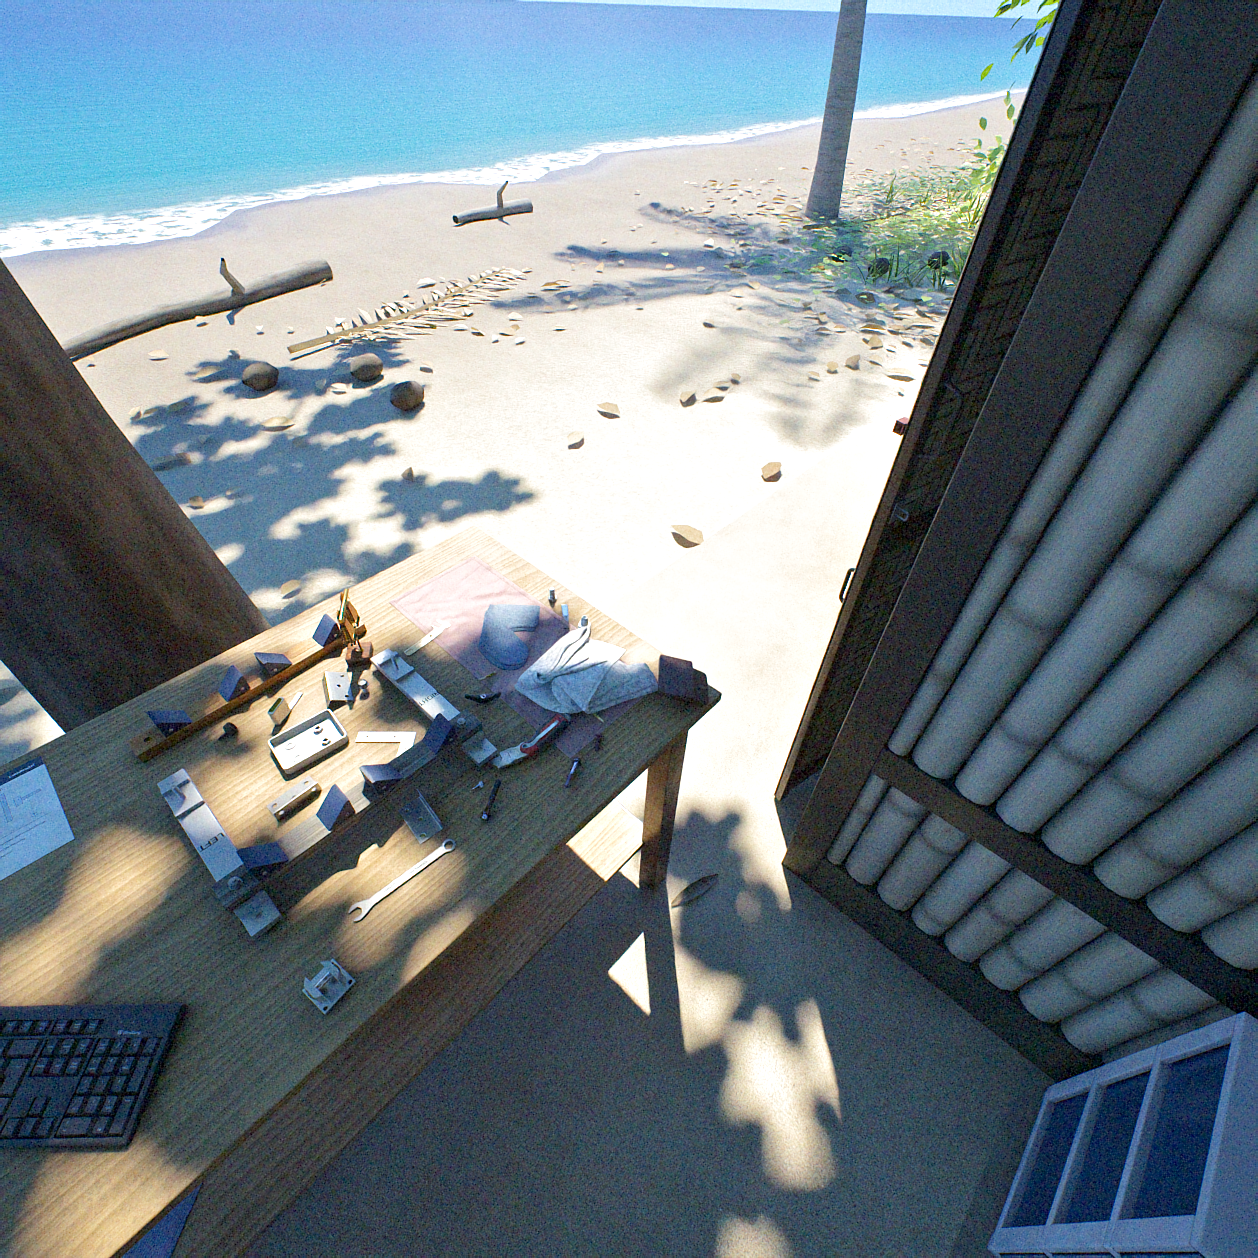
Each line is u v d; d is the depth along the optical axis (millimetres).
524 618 1326
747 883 1755
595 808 1026
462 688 1197
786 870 1784
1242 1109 893
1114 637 874
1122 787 970
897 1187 1309
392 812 1011
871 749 1304
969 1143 1363
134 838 970
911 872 1428
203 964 847
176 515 1694
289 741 1096
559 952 1616
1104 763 990
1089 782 1046
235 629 1855
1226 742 850
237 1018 804
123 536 1510
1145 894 1079
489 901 916
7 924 877
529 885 1515
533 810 1020
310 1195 1278
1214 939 1009
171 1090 749
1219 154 590
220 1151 711
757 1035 1496
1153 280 662
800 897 1731
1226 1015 1066
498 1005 1527
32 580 1412
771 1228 1260
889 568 1372
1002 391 805
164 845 963
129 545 1527
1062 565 870
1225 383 673
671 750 1252
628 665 1210
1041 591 907
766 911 1702
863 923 1661
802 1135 1365
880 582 1388
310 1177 1132
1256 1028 965
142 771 1053
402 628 1306
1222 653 814
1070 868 1113
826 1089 1425
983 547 925
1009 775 1120
